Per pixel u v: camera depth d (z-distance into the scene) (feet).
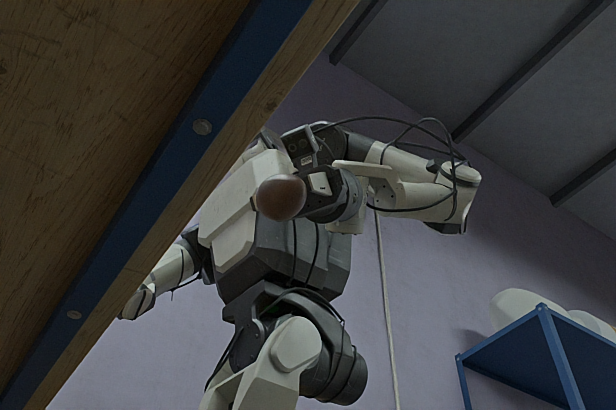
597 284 13.679
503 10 11.854
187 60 1.384
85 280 1.764
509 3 11.749
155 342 5.599
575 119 13.735
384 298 8.240
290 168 3.888
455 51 12.507
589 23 11.697
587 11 11.672
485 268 10.737
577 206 15.740
